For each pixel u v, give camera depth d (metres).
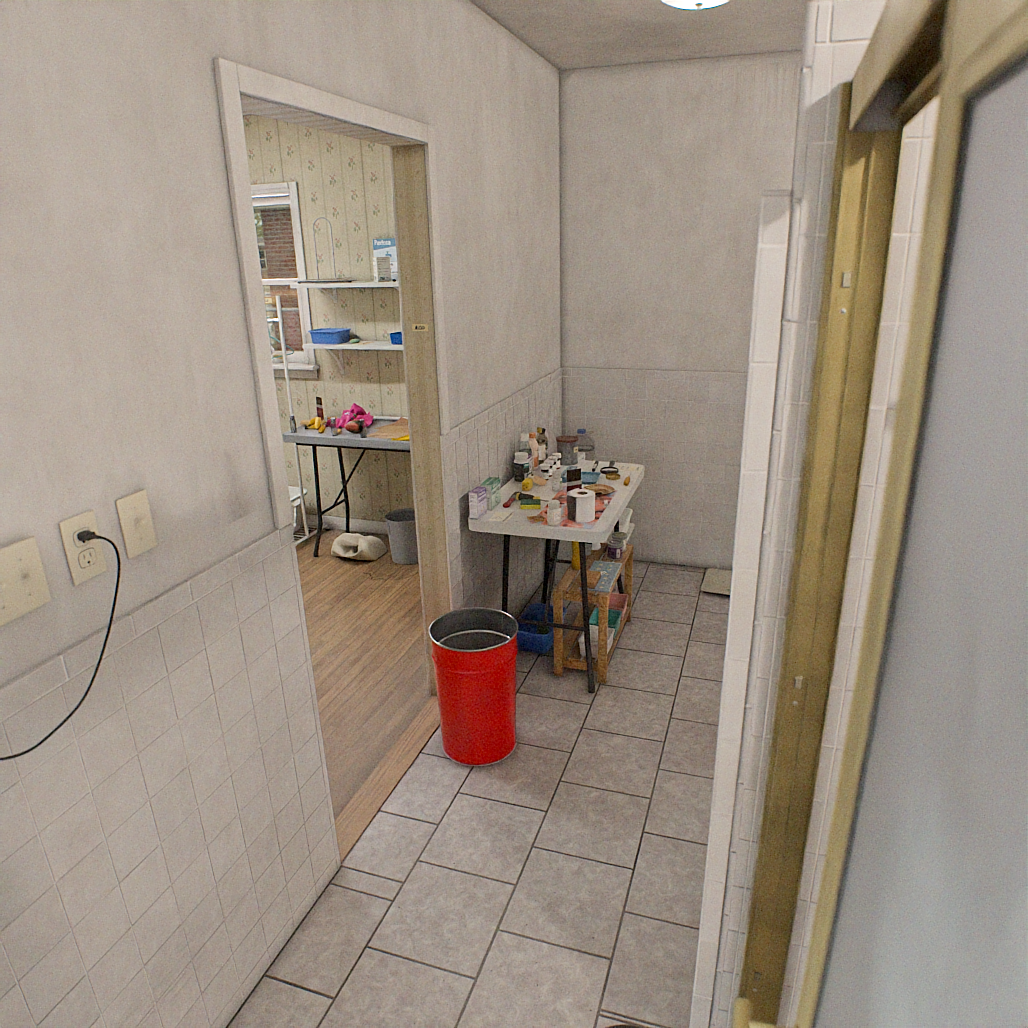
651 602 3.760
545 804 2.404
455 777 2.538
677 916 1.980
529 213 3.312
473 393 2.869
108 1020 1.357
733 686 1.187
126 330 1.291
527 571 3.738
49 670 1.190
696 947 1.887
